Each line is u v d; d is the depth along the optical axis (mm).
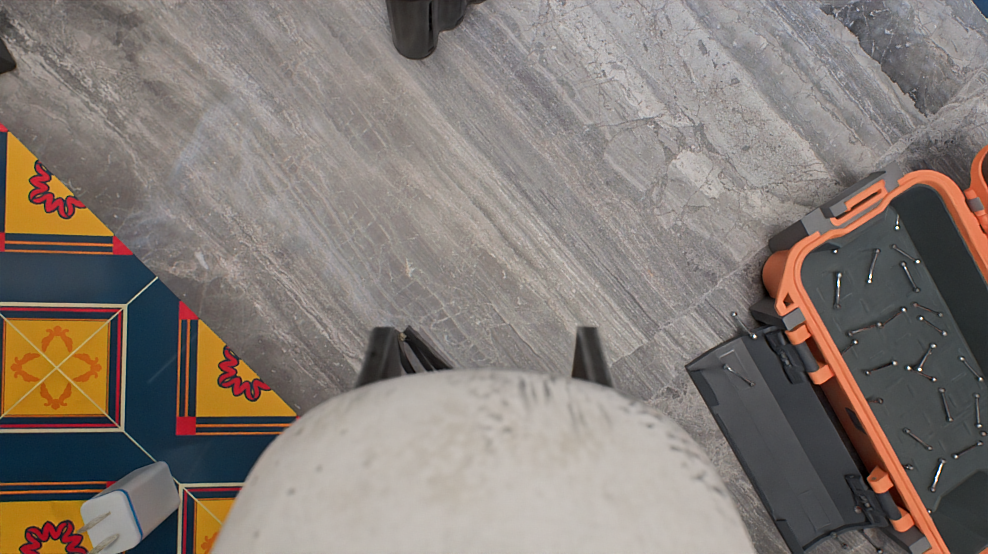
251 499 64
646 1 352
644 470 61
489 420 62
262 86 325
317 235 328
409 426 63
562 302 346
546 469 57
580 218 347
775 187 363
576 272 347
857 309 363
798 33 365
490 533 50
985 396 374
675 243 355
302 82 327
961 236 333
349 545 51
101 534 271
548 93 345
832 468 352
